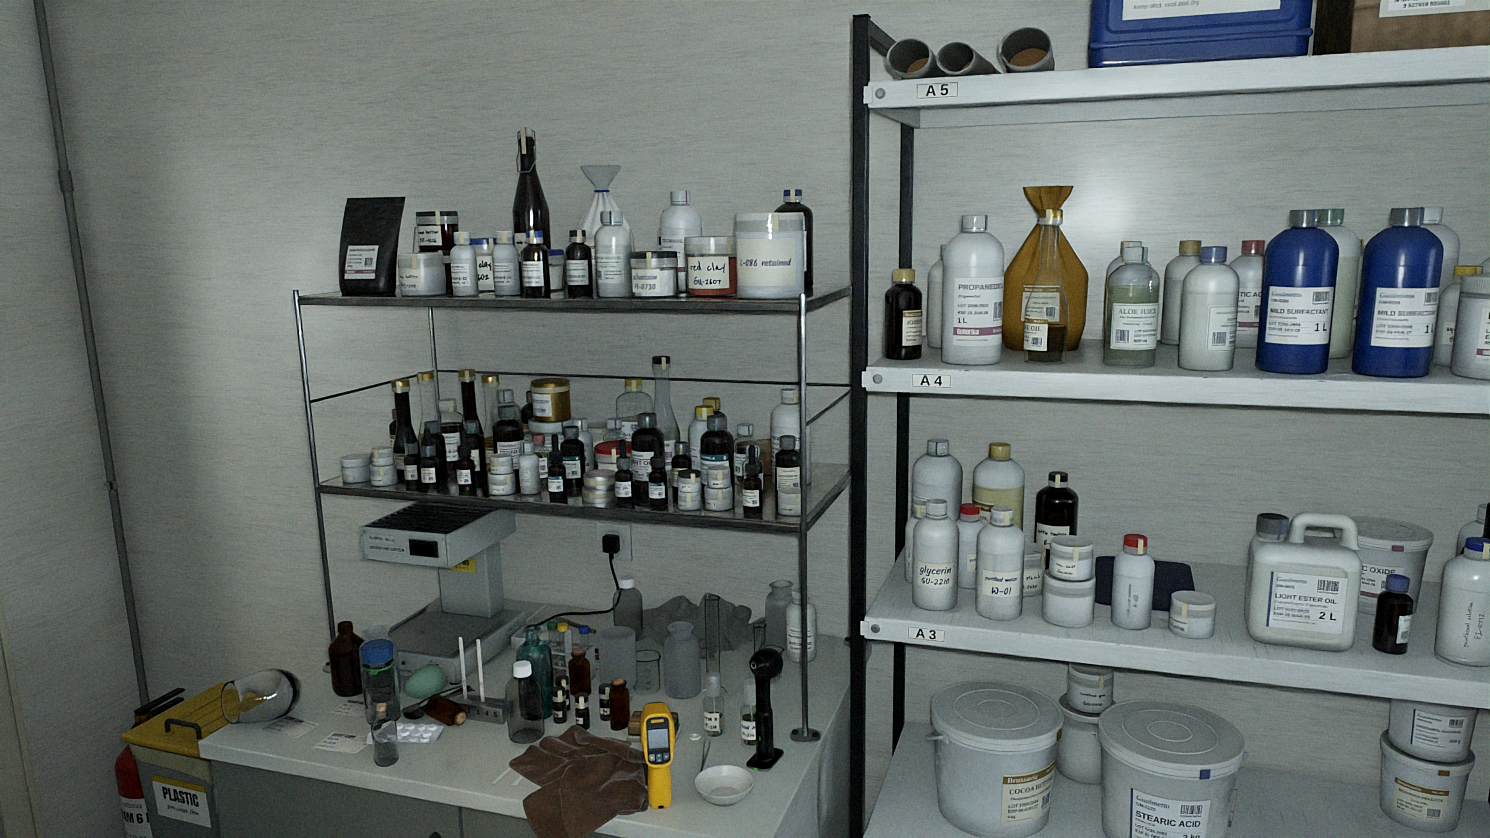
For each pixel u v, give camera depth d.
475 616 2.148
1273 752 1.936
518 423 1.944
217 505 2.651
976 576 1.656
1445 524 1.766
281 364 2.492
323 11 2.257
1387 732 1.801
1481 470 1.733
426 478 1.904
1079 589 1.585
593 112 2.106
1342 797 1.833
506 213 2.216
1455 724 1.677
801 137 1.981
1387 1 1.341
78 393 2.638
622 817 1.518
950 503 1.876
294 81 2.317
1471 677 1.410
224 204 2.449
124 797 2.653
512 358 2.284
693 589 2.258
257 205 2.419
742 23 1.972
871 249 1.982
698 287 1.690
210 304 2.524
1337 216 1.545
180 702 2.843
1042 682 2.050
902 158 1.888
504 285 1.804
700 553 2.235
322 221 2.370
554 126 2.139
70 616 2.647
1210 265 1.457
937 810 1.816
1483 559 1.428
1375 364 1.395
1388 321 1.375
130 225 2.553
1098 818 1.784
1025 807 1.712
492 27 2.138
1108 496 1.936
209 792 2.391
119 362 2.658
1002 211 1.892
